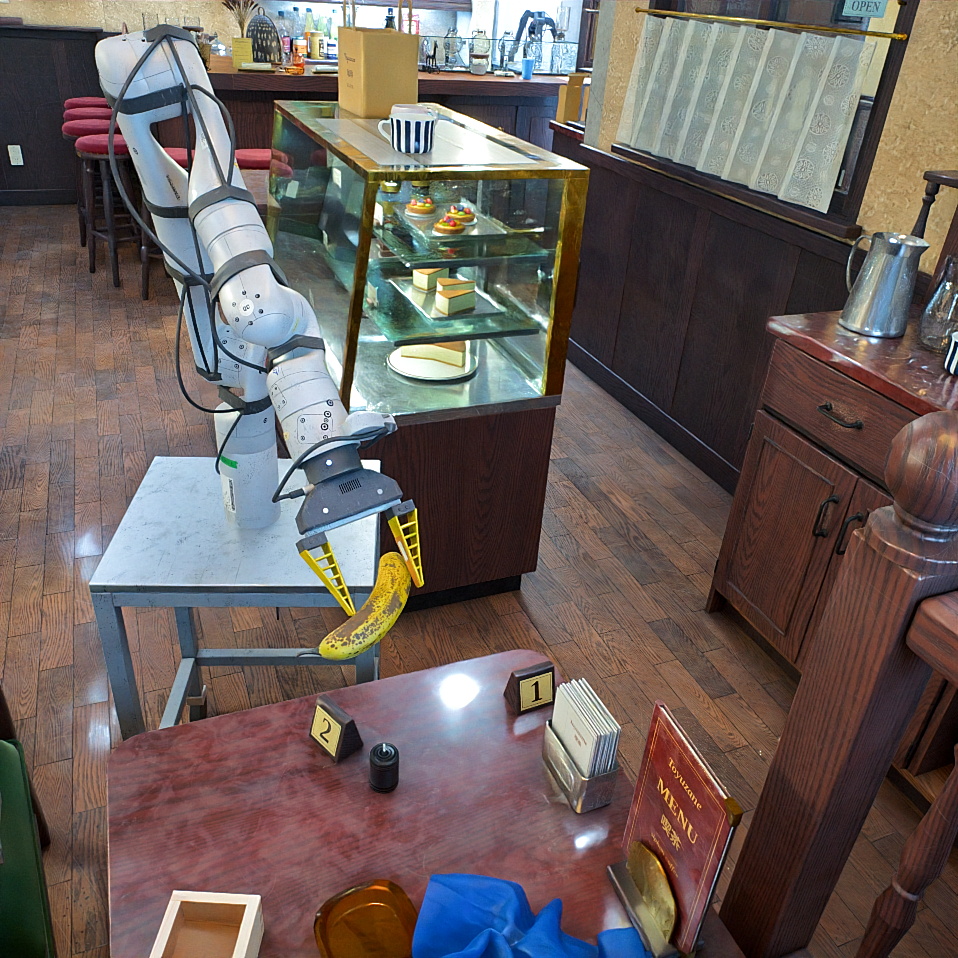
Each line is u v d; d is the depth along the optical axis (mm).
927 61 2015
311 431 884
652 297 3204
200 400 3297
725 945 867
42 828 1576
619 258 3374
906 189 2118
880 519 666
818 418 1838
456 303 1960
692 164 2791
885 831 1765
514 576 2357
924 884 701
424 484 2045
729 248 2758
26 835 1234
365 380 2064
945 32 1962
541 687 1125
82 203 4783
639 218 3210
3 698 1367
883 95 2142
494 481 2122
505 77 4693
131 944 830
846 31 2168
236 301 888
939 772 1770
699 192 2839
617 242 3376
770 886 849
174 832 939
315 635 2174
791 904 840
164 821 950
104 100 5230
